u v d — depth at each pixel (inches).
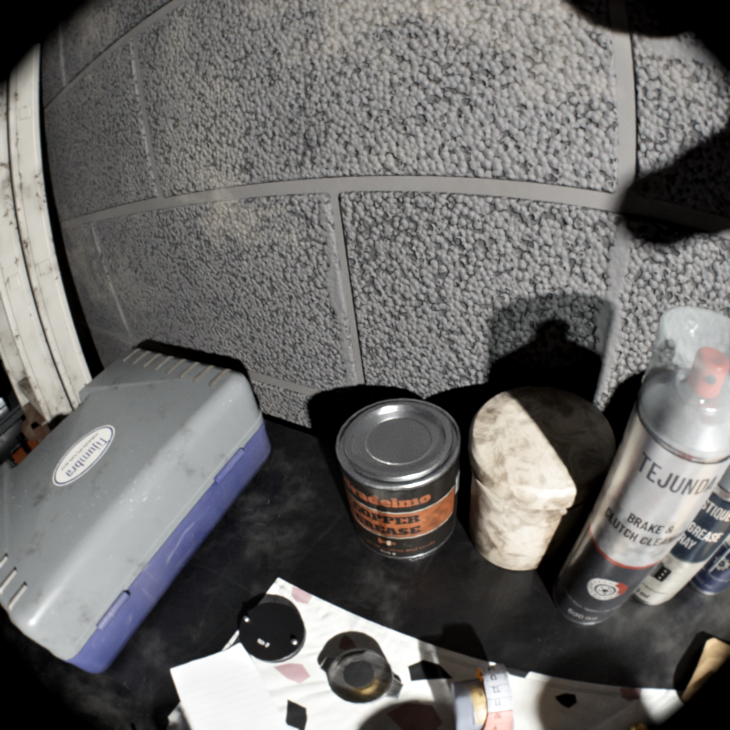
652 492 6.19
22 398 29.39
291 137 11.76
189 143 13.66
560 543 10.88
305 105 10.88
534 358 12.19
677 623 8.35
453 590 11.57
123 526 10.08
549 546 10.71
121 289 22.36
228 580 12.46
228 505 14.83
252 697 8.76
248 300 17.02
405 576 12.25
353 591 11.96
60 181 20.02
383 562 12.79
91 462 11.65
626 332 10.17
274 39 9.79
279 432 18.71
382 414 13.10
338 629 10.80
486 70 8.13
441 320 13.10
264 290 16.22
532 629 9.89
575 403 11.09
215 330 19.41
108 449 12.19
